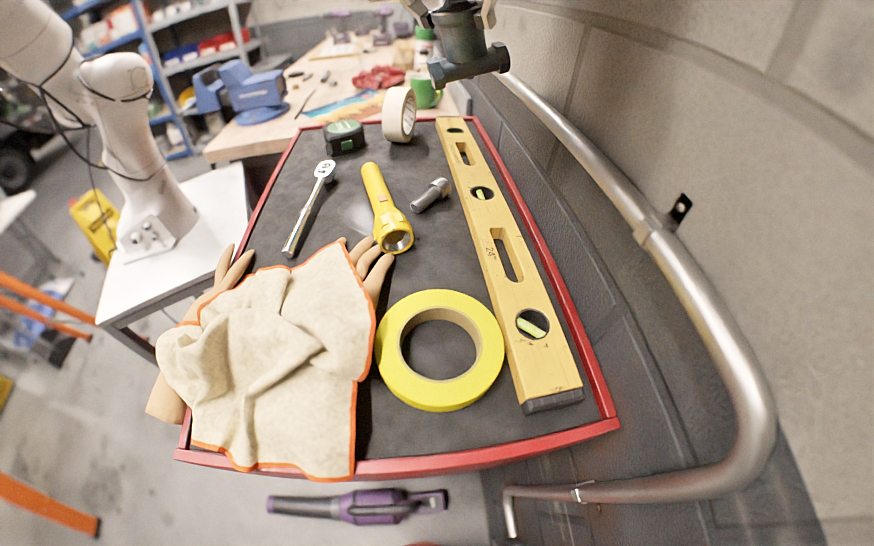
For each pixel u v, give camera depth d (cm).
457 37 26.0
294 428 19.6
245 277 33.6
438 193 43.4
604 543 22.5
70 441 72.3
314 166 51.5
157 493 71.9
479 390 24.1
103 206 115.5
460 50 27.2
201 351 20.7
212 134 246.9
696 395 15.4
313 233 39.6
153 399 20.7
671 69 15.2
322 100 88.5
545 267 36.9
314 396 21.6
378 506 68.9
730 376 11.2
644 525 17.7
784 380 9.2
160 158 44.1
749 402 9.8
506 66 29.9
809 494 6.2
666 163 17.7
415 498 81.1
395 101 49.2
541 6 30.1
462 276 35.5
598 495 22.0
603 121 24.2
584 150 24.7
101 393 92.7
